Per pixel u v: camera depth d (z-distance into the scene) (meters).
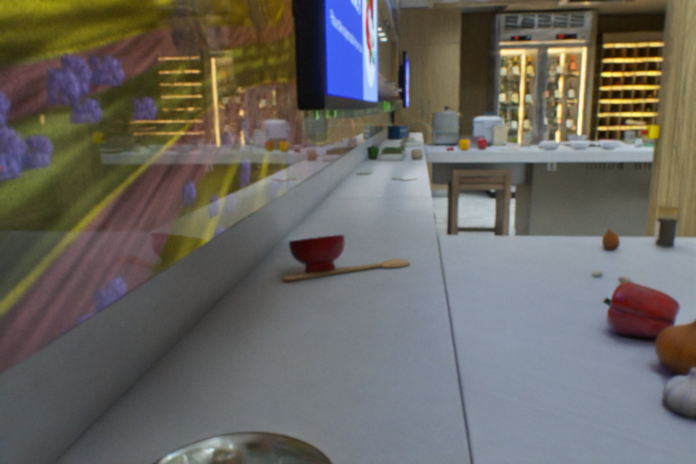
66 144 0.600
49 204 0.573
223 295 1.081
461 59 8.342
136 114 0.749
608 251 1.373
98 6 0.658
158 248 0.816
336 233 1.623
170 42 0.850
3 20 0.508
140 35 0.758
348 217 1.860
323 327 0.926
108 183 0.683
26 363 0.536
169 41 0.846
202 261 0.974
